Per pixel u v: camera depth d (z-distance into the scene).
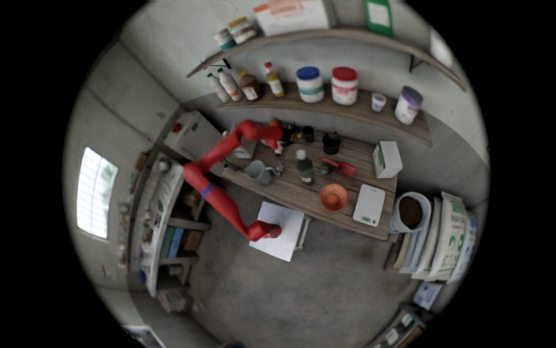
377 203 0.613
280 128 0.637
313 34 0.214
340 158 0.811
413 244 0.637
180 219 1.334
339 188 0.697
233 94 0.695
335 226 1.311
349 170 0.745
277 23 0.226
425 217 0.507
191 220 1.524
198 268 1.623
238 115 1.218
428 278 0.250
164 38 0.345
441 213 0.417
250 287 1.305
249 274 1.385
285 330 0.896
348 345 0.463
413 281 0.599
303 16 0.177
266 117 1.078
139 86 0.727
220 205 0.537
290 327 0.908
